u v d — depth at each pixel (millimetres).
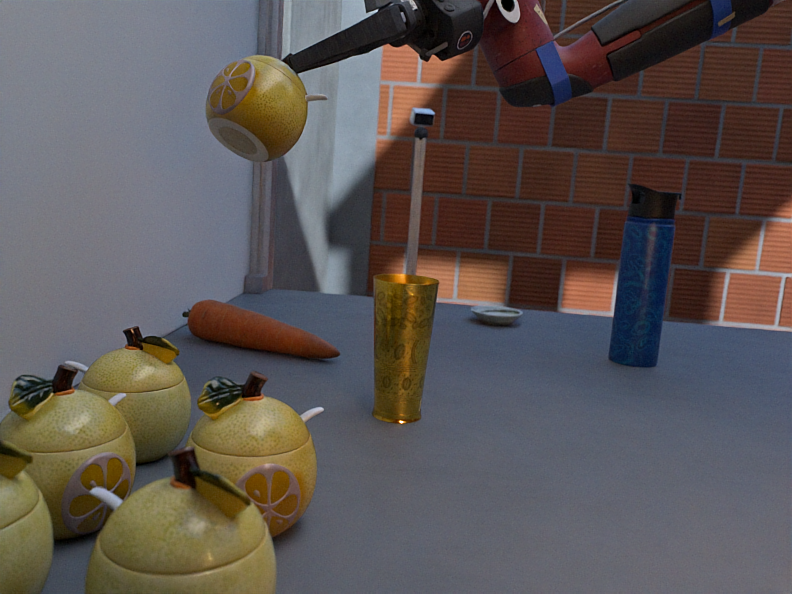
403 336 768
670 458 743
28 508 404
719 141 2723
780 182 2722
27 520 400
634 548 553
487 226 2854
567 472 688
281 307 1377
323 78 2521
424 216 2868
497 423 812
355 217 2878
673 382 1037
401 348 771
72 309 820
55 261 776
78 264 825
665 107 2721
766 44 2654
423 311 768
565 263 2849
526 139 2783
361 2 2745
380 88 2806
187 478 382
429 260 2892
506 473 676
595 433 802
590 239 2819
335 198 2873
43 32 720
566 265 2846
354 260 2906
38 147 728
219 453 502
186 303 1177
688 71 2689
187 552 358
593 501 629
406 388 783
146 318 1024
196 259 1207
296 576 483
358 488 622
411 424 789
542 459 716
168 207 1070
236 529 376
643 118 2730
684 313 2831
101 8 829
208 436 510
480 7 827
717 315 2820
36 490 421
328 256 2909
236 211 1406
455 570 504
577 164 2778
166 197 1060
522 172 2805
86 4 797
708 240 2779
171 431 638
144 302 1013
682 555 547
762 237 2763
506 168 2806
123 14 883
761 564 542
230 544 369
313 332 1190
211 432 511
